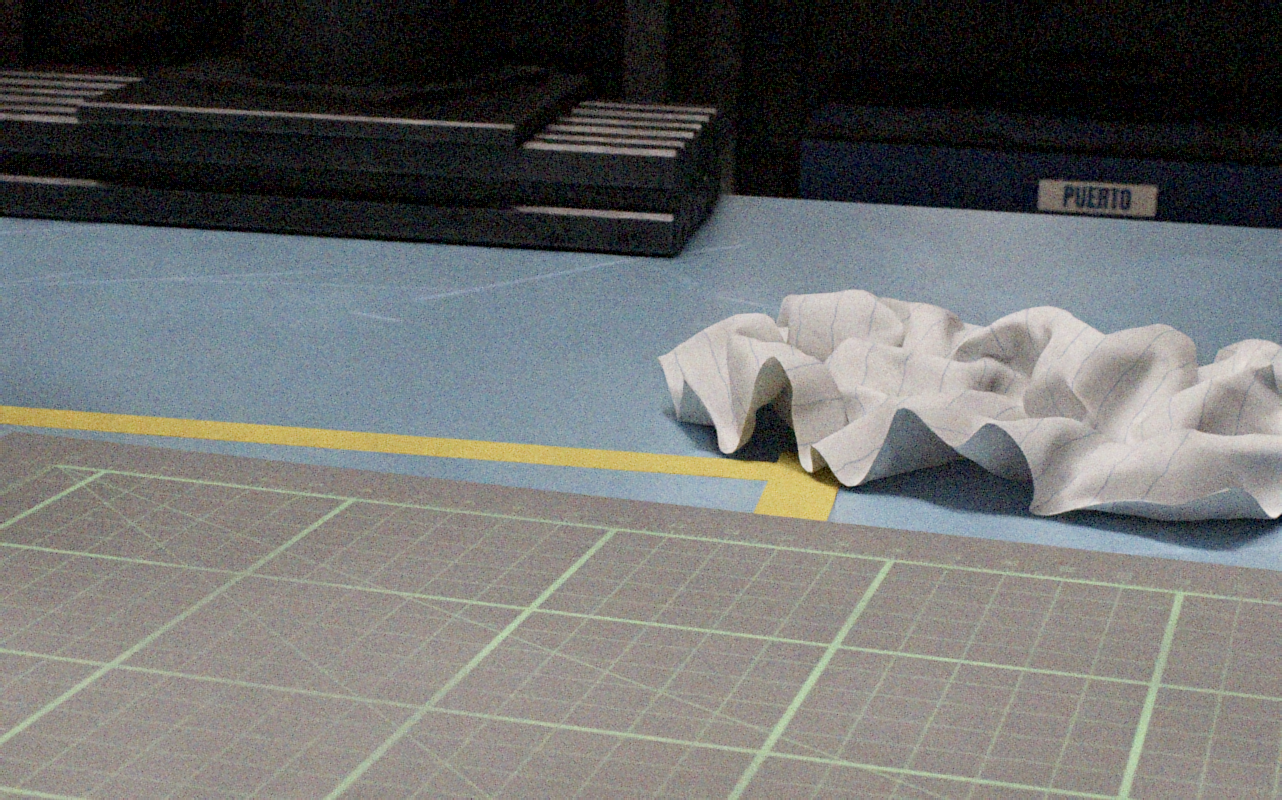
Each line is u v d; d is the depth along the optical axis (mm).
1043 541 504
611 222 768
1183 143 2058
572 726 390
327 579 453
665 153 762
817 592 456
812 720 396
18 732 379
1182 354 563
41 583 445
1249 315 720
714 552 477
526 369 626
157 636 421
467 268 743
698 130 816
